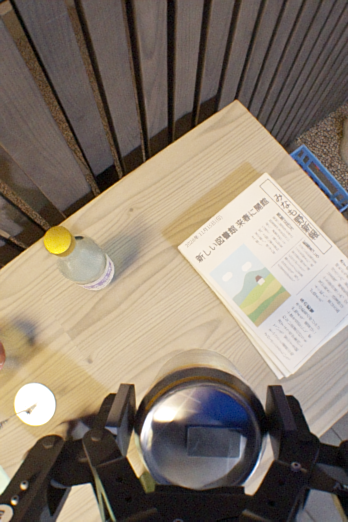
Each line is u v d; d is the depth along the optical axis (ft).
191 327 1.970
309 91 3.681
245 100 2.758
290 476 0.374
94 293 2.002
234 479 0.521
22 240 2.270
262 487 0.362
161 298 1.998
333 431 4.628
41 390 1.890
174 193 2.111
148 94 1.850
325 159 5.344
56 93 1.415
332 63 3.336
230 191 2.114
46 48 1.184
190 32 1.618
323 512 4.408
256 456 0.519
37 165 1.598
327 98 4.415
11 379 1.911
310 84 3.464
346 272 1.934
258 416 0.543
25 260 2.035
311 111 4.458
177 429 0.537
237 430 0.527
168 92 2.081
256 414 0.541
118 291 2.005
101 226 2.073
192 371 0.577
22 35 7.191
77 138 1.776
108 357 1.938
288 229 1.978
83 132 1.760
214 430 0.529
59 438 0.466
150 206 2.096
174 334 1.962
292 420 0.493
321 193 2.116
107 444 0.456
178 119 2.312
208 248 1.957
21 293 2.000
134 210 2.091
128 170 2.473
